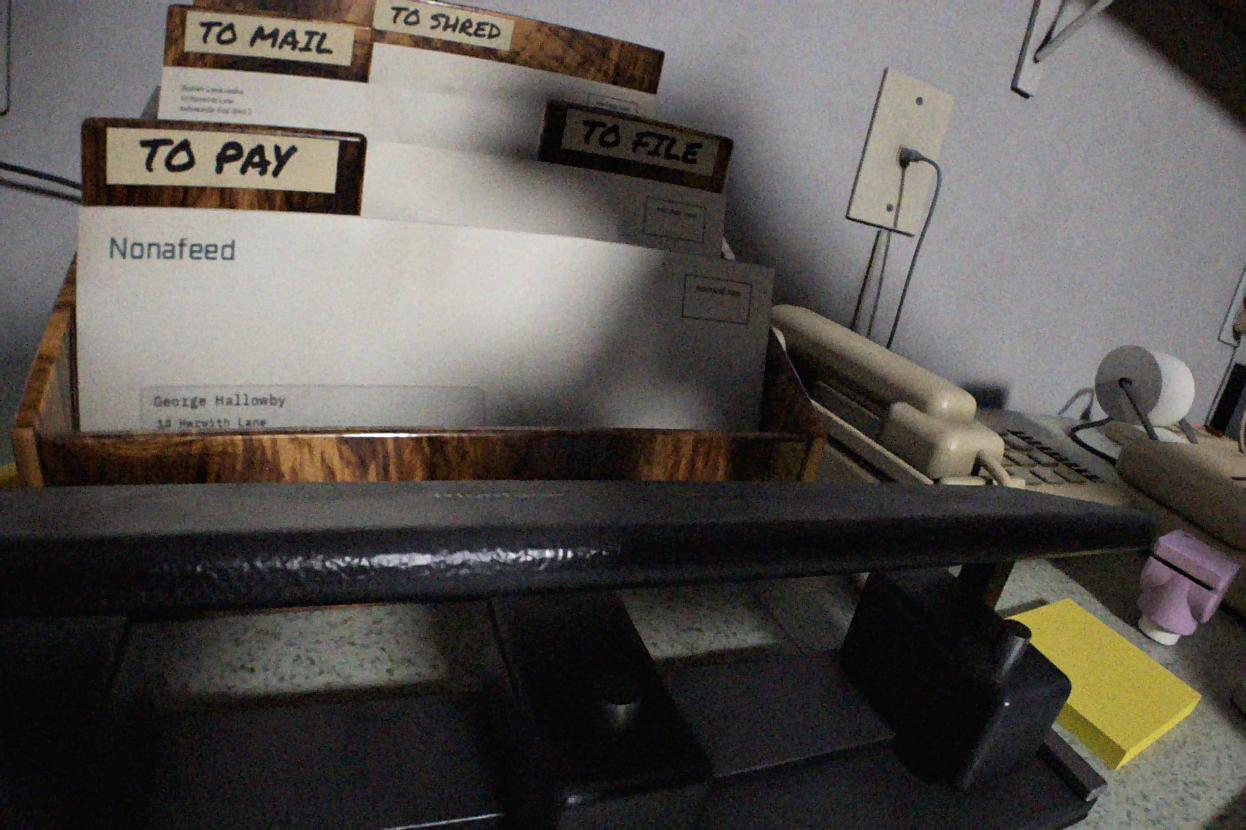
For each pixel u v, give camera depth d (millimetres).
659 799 123
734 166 456
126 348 171
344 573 87
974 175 545
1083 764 204
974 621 196
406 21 290
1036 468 397
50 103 253
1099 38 526
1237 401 957
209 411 189
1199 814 216
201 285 179
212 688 167
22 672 95
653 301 257
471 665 205
